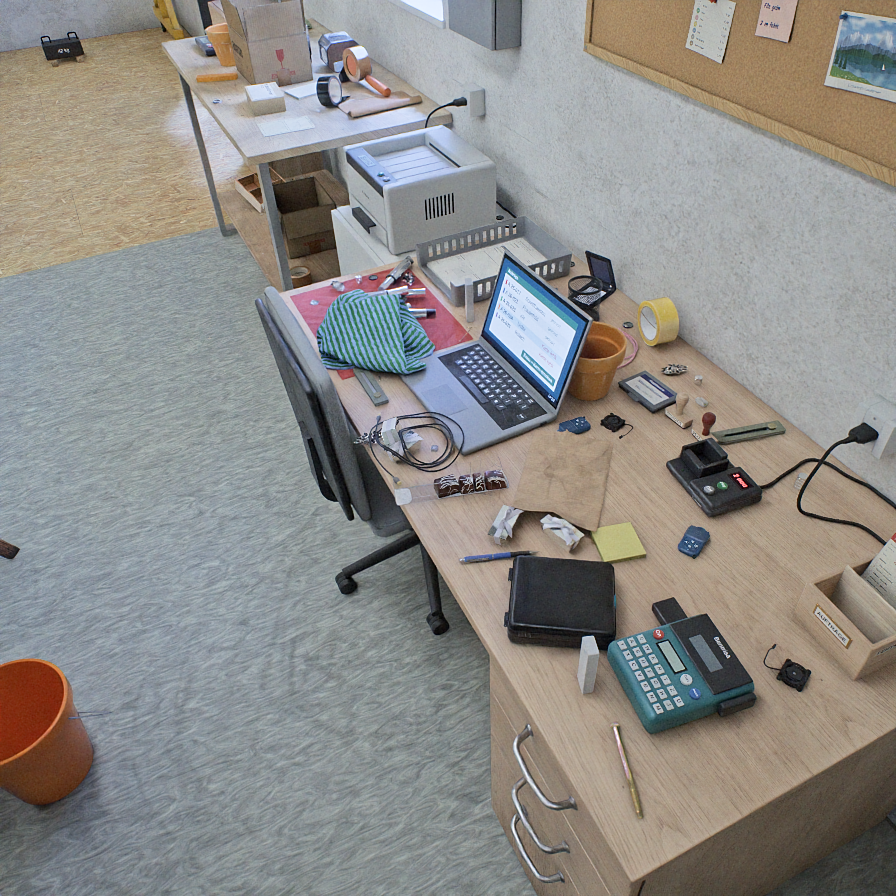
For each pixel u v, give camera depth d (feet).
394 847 5.533
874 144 3.889
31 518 8.145
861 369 4.465
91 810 5.825
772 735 3.527
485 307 6.340
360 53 8.765
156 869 5.493
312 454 5.922
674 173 5.381
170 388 9.744
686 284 5.655
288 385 5.905
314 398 4.924
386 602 7.136
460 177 6.956
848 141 4.017
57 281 11.931
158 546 7.773
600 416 5.250
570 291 6.077
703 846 3.419
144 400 9.583
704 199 5.193
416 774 5.921
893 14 3.589
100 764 6.092
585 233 6.673
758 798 3.321
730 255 5.140
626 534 4.415
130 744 6.206
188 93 11.270
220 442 8.925
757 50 4.355
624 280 6.365
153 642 6.921
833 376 4.672
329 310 5.787
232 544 7.750
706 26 4.631
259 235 11.213
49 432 9.198
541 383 5.292
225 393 9.616
